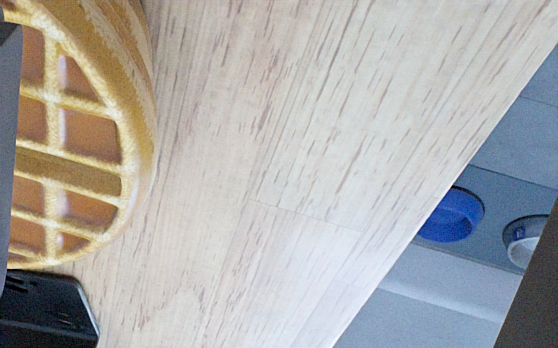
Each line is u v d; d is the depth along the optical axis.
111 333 0.453
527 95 1.463
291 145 0.288
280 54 0.255
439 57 0.240
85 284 0.413
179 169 0.316
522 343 0.089
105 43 0.222
